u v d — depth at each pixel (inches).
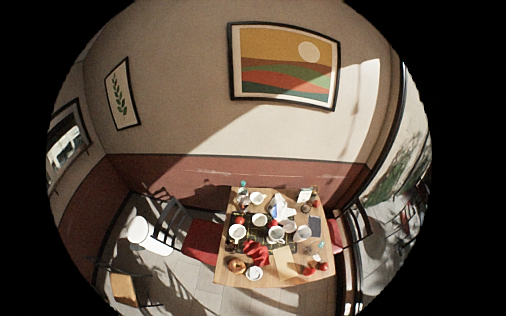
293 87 20.46
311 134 27.27
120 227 43.98
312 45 12.71
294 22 9.87
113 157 45.04
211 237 34.50
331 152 29.45
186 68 19.89
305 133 27.43
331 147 28.41
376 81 10.81
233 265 19.05
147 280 24.51
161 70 19.58
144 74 19.53
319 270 15.21
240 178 40.69
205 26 12.65
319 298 17.37
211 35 14.48
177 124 29.90
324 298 16.18
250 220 29.02
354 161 29.63
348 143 26.21
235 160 35.93
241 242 24.29
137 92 22.92
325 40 10.56
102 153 40.57
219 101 25.20
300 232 23.63
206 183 44.79
